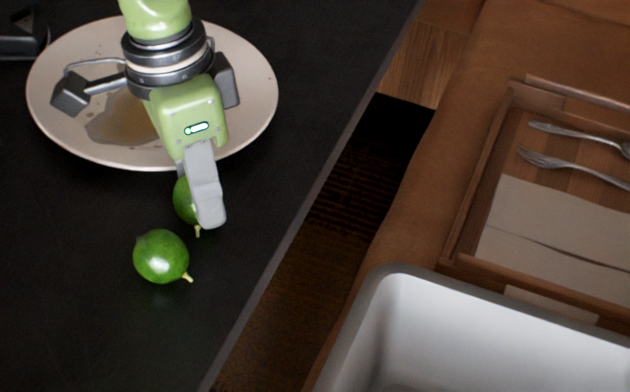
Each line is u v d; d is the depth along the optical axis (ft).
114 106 3.204
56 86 2.645
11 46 3.322
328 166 3.210
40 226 2.848
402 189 4.640
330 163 3.225
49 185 2.965
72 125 3.079
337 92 3.407
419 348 3.741
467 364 3.707
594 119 4.912
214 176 2.720
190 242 2.864
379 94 6.811
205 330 2.651
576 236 4.393
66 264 2.761
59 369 2.519
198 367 2.567
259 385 5.494
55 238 2.823
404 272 3.592
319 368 3.872
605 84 5.320
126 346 2.589
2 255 2.759
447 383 3.782
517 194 4.541
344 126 3.286
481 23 5.632
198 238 2.878
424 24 6.309
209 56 2.603
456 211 4.509
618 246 4.378
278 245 2.891
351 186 6.669
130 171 3.041
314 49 3.564
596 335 3.474
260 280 2.803
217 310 2.702
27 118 3.161
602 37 5.614
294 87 3.402
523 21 5.640
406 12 3.785
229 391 5.447
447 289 3.560
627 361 3.469
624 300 4.158
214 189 2.742
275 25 3.642
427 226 4.431
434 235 4.399
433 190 4.591
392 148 6.977
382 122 6.949
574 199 4.555
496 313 3.544
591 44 5.559
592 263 4.309
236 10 3.684
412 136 6.935
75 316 2.640
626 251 4.362
